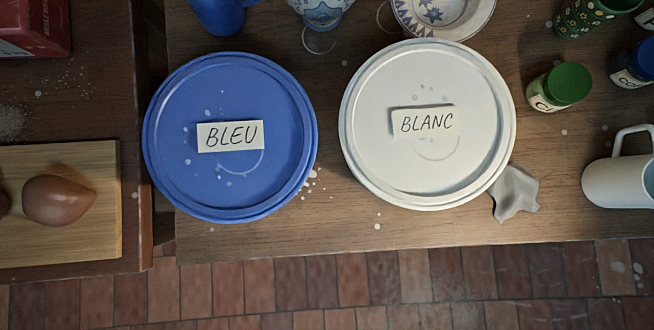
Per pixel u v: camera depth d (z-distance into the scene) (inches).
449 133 20.03
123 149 26.13
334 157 27.57
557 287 55.97
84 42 26.72
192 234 27.22
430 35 26.66
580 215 27.13
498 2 28.36
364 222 27.19
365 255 56.54
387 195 19.93
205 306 56.08
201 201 19.98
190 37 28.34
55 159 25.48
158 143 20.23
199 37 28.33
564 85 25.00
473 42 28.15
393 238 27.09
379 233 27.12
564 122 27.65
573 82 25.01
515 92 27.84
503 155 19.92
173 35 28.36
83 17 26.85
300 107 20.12
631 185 23.27
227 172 20.09
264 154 20.15
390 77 20.42
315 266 56.40
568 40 28.10
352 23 28.34
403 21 26.74
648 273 56.07
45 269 25.56
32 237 25.10
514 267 56.22
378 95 20.35
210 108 20.36
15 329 56.08
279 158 20.13
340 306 55.96
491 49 28.10
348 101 20.18
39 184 23.00
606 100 27.74
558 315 55.68
